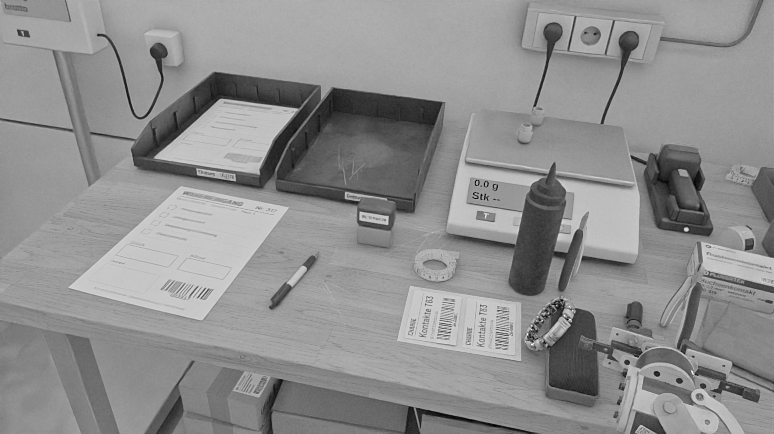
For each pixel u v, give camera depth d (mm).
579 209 983
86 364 1028
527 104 1393
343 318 841
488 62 1359
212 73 1379
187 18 1458
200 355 807
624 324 859
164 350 817
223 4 1419
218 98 1402
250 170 1134
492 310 868
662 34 1250
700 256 917
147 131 1158
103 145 1727
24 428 1575
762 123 1304
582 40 1259
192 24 1464
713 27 1222
